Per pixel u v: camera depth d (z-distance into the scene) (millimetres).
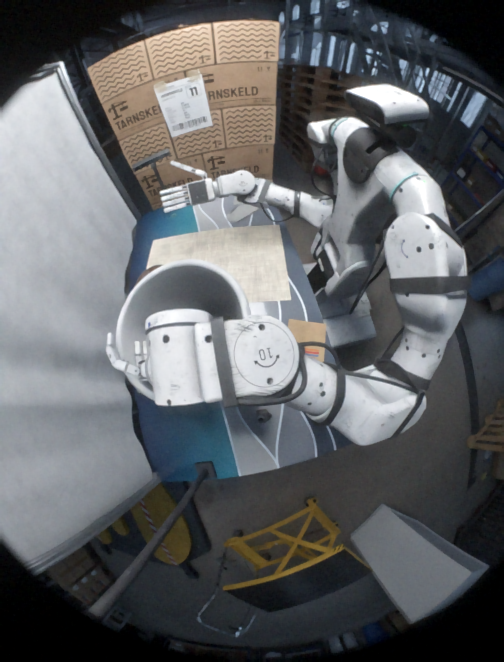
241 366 176
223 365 162
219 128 603
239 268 689
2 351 128
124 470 365
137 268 702
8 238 125
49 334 263
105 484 269
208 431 535
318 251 675
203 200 518
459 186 1614
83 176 348
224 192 493
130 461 411
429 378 236
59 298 323
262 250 712
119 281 644
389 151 188
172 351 172
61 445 213
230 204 797
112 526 785
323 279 698
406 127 131
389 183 212
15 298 167
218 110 504
